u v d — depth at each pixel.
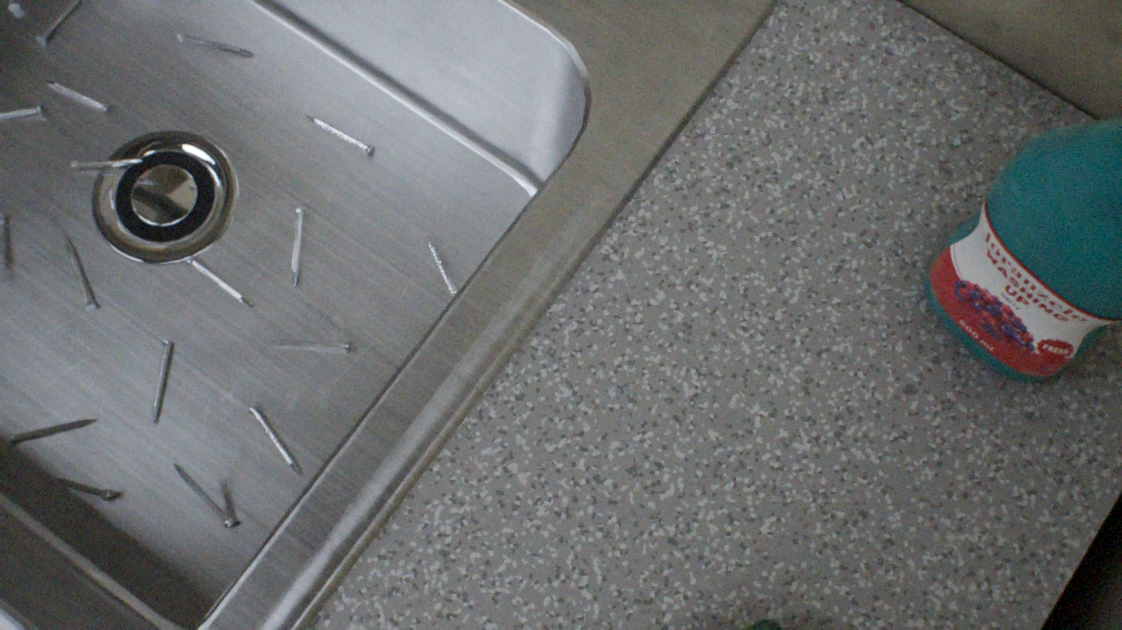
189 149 0.838
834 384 0.623
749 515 0.604
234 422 0.787
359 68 0.856
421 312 0.809
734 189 0.652
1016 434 0.617
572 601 0.592
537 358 0.625
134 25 0.865
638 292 0.635
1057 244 0.504
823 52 0.675
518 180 0.836
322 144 0.841
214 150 0.838
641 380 0.622
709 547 0.600
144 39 0.862
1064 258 0.507
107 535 0.766
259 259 0.818
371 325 0.806
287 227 0.824
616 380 0.622
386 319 0.808
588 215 0.643
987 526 0.604
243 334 0.803
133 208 0.824
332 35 0.849
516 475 0.608
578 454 0.612
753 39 0.677
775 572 0.597
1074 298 0.523
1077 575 0.731
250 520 0.770
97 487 0.775
